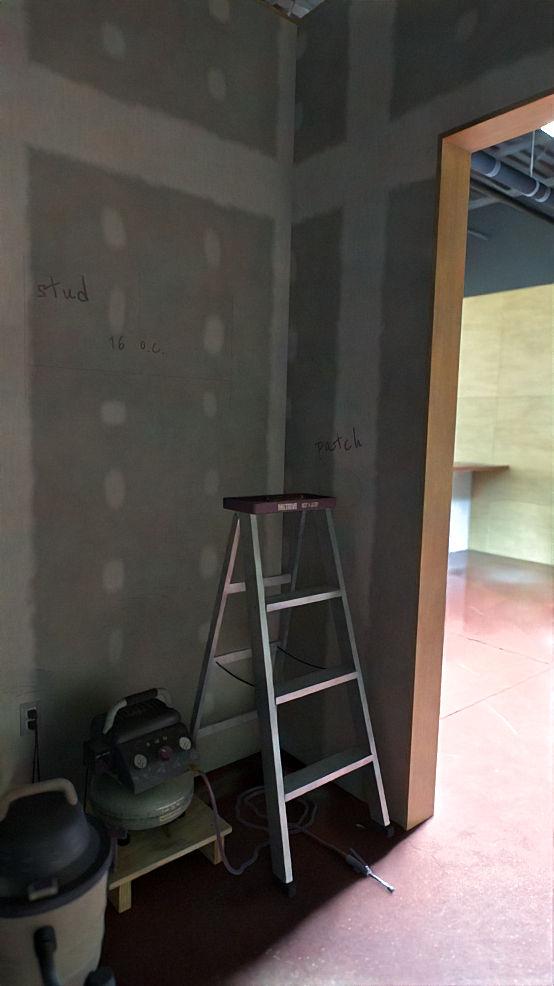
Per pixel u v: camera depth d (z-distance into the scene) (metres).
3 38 1.888
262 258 2.577
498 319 7.400
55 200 2.030
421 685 2.268
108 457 2.230
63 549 2.157
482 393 7.605
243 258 2.517
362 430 2.391
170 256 2.310
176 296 2.341
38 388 2.052
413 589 2.234
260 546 2.715
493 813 2.416
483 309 7.547
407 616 2.260
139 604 2.365
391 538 2.302
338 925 1.850
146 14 2.165
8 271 1.959
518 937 1.825
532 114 1.884
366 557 2.402
